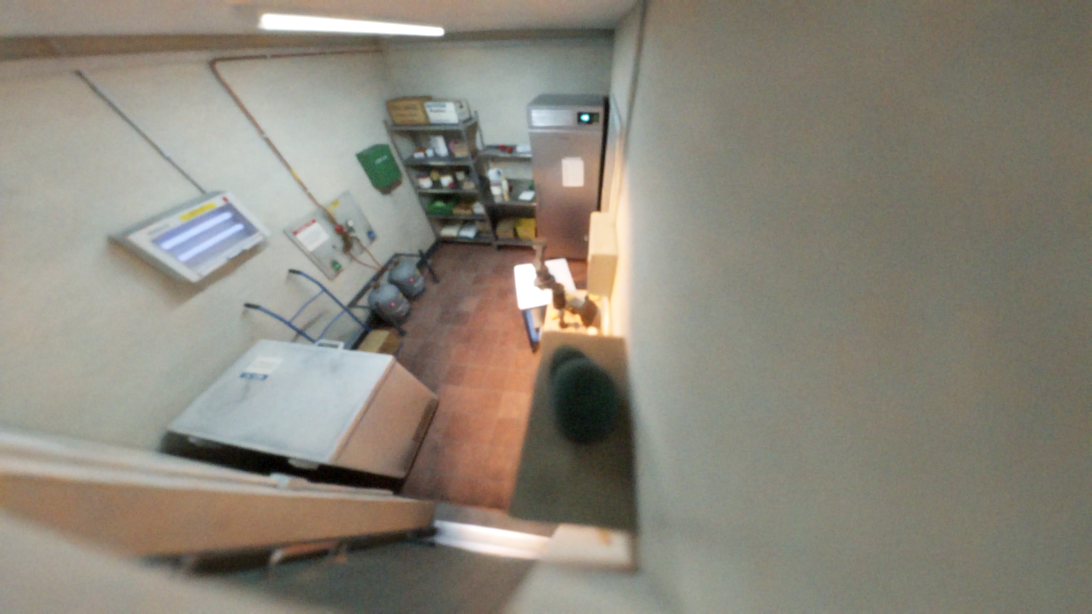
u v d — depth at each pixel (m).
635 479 0.521
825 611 0.114
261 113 1.548
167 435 1.209
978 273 0.076
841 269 0.124
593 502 0.489
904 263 0.097
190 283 1.286
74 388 0.945
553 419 0.585
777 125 0.174
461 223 3.744
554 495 0.498
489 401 2.081
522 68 2.460
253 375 1.401
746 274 0.203
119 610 0.130
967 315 0.078
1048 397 0.061
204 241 1.258
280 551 0.604
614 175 1.297
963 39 0.081
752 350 0.189
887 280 0.103
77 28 0.760
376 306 2.201
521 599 0.264
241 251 1.417
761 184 0.190
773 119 0.179
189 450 1.289
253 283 1.569
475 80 2.566
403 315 2.594
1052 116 0.063
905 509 0.090
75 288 0.944
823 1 0.138
